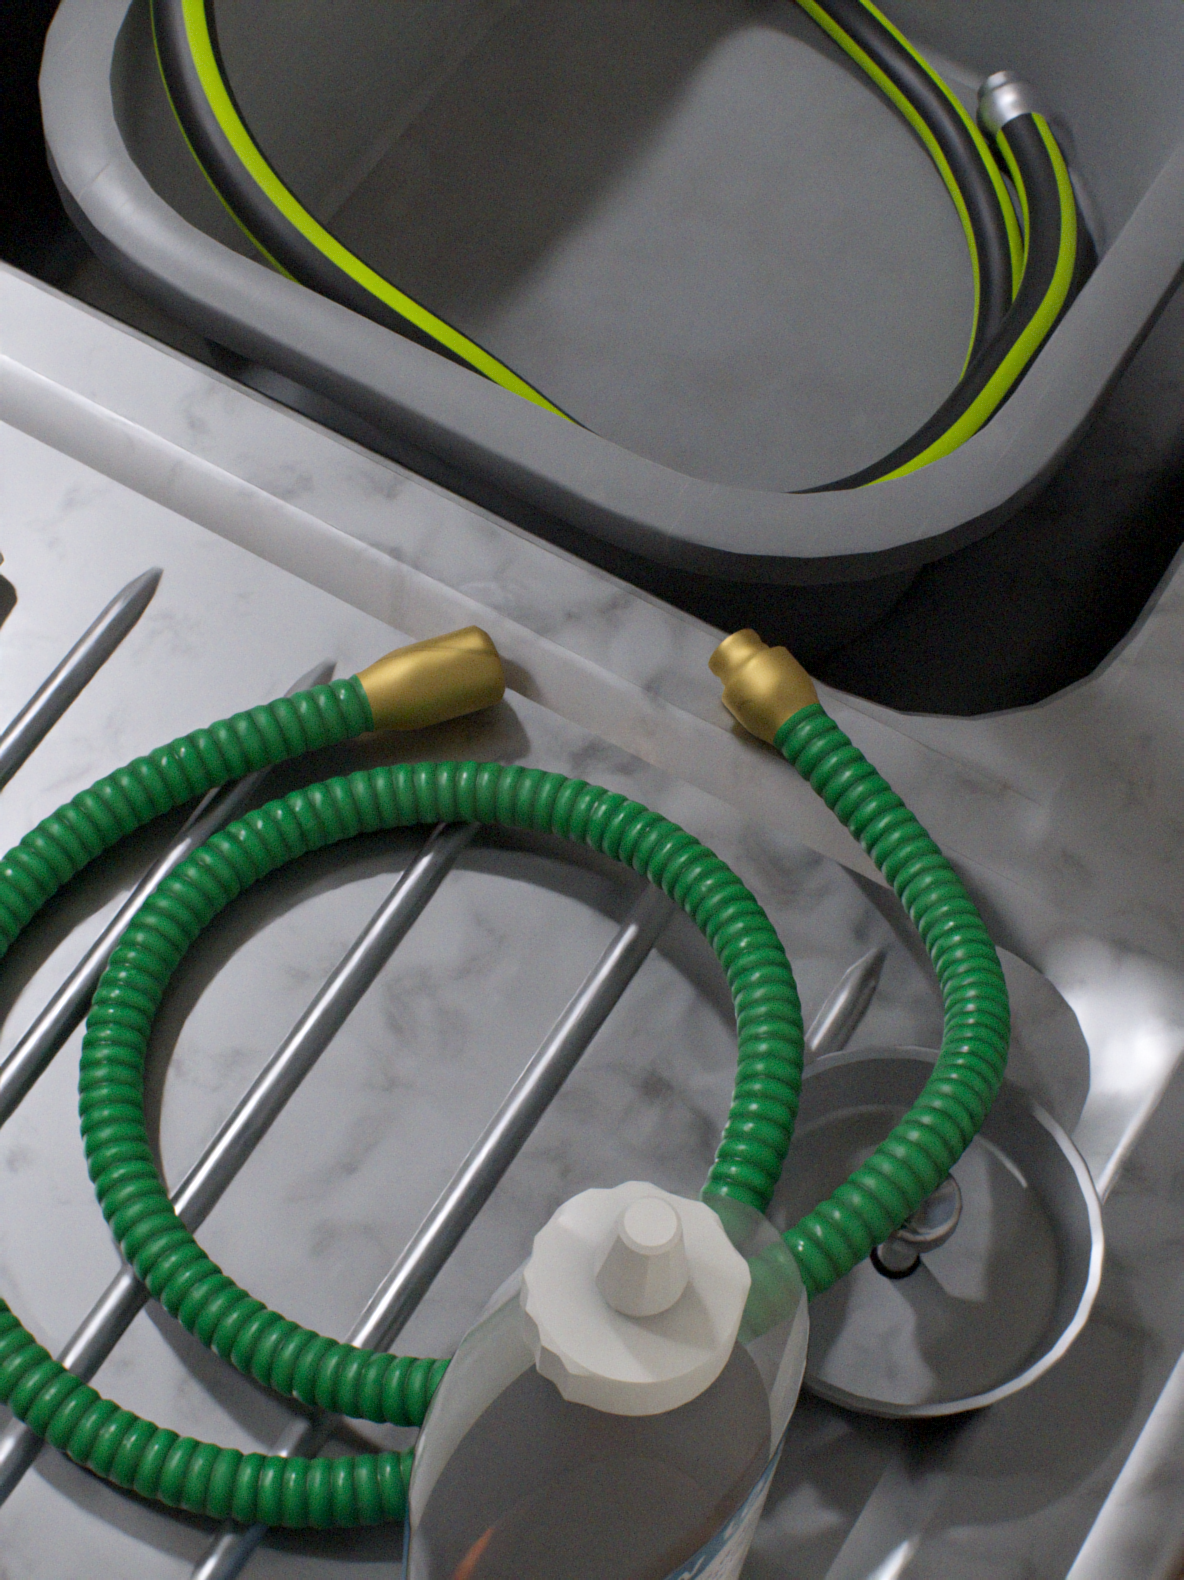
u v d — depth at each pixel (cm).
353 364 81.2
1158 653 73.2
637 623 72.7
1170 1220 66.2
